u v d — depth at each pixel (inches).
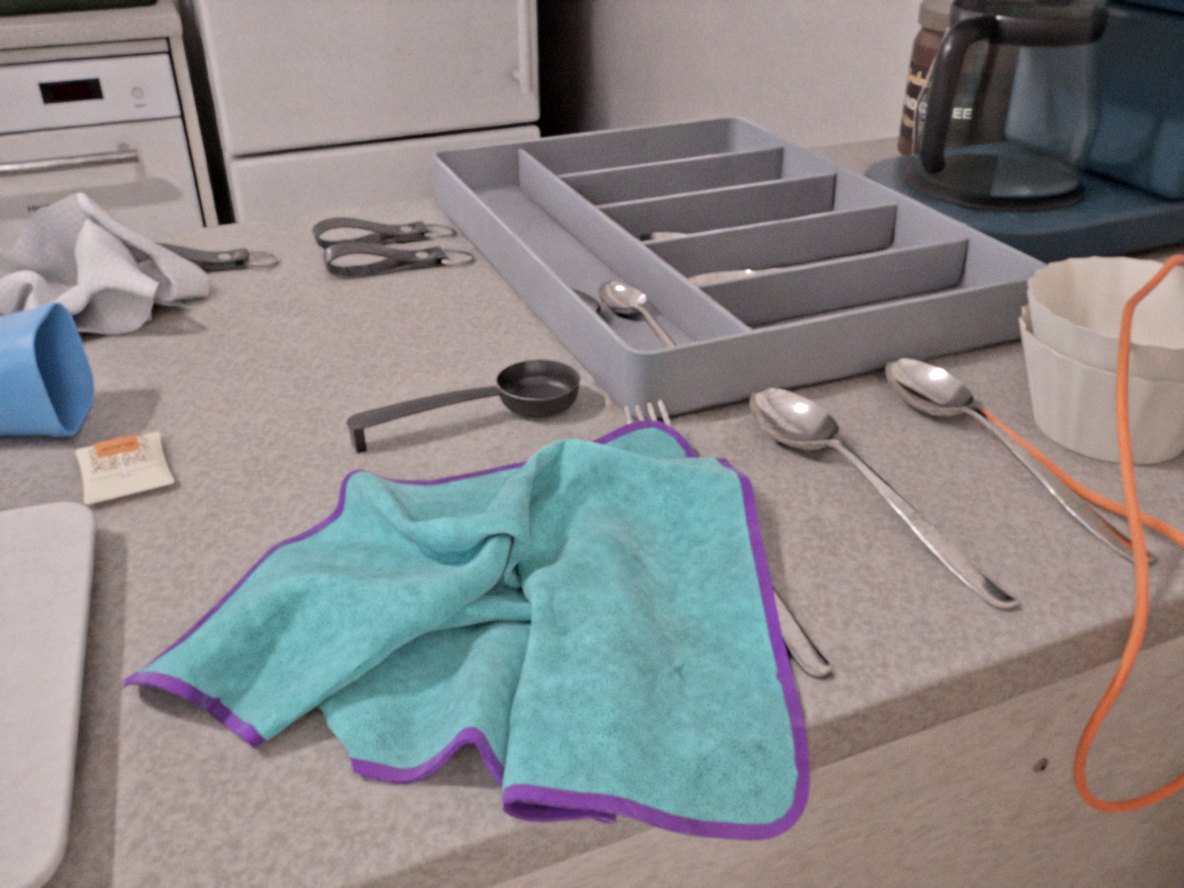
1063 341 20.71
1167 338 22.82
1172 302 22.70
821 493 20.60
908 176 32.06
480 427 22.74
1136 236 30.21
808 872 18.44
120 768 14.82
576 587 16.83
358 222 31.57
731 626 17.16
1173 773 22.43
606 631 16.16
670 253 28.26
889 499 19.67
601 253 30.18
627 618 16.45
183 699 15.95
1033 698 18.57
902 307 24.03
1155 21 29.44
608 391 23.56
